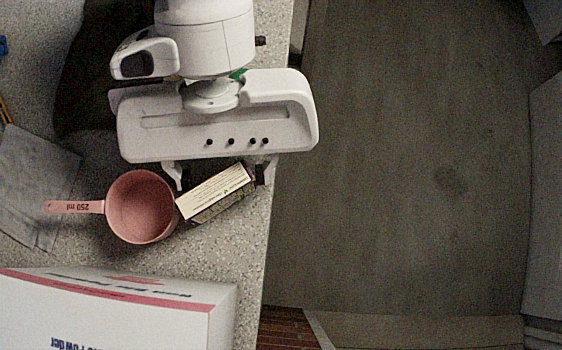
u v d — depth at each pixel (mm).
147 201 537
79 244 529
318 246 1431
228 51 363
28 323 277
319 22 1009
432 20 1566
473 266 1422
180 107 413
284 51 571
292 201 1453
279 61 568
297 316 1208
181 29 345
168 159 447
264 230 534
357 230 1440
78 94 550
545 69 1548
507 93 1525
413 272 1419
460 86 1524
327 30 1550
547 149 1354
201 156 448
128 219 533
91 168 544
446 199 1458
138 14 562
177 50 357
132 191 539
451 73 1532
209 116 424
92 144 549
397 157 1479
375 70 1528
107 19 543
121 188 515
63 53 570
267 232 535
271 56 569
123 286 367
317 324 1111
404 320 1394
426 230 1441
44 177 537
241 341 513
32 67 567
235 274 526
